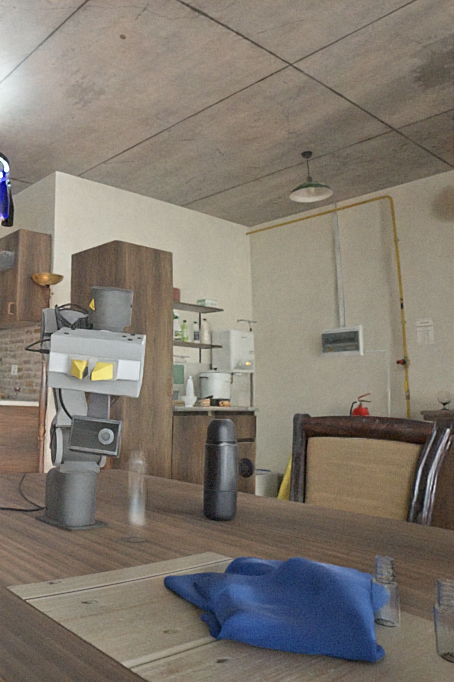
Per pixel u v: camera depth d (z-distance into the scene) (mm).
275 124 3517
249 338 5071
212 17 2531
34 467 4167
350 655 375
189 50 2820
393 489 1235
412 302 4088
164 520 885
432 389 3864
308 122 3439
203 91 3212
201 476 4119
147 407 3947
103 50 2893
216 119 3536
